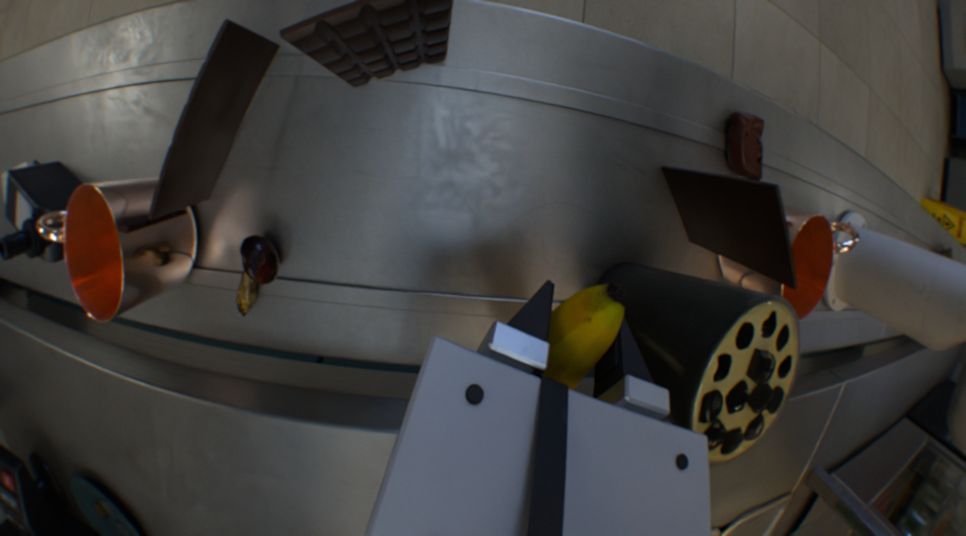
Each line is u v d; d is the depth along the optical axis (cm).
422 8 13.1
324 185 24.3
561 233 27.6
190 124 16.2
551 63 24.5
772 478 34.2
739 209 20.3
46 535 15.1
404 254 26.3
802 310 24.7
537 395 12.1
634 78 25.6
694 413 14.7
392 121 24.0
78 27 68.4
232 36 15.5
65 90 17.1
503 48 23.8
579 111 25.6
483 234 26.8
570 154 26.3
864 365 37.0
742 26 108.6
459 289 27.5
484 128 25.0
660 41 106.7
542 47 24.2
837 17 112.5
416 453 9.7
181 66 19.9
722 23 107.5
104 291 17.4
